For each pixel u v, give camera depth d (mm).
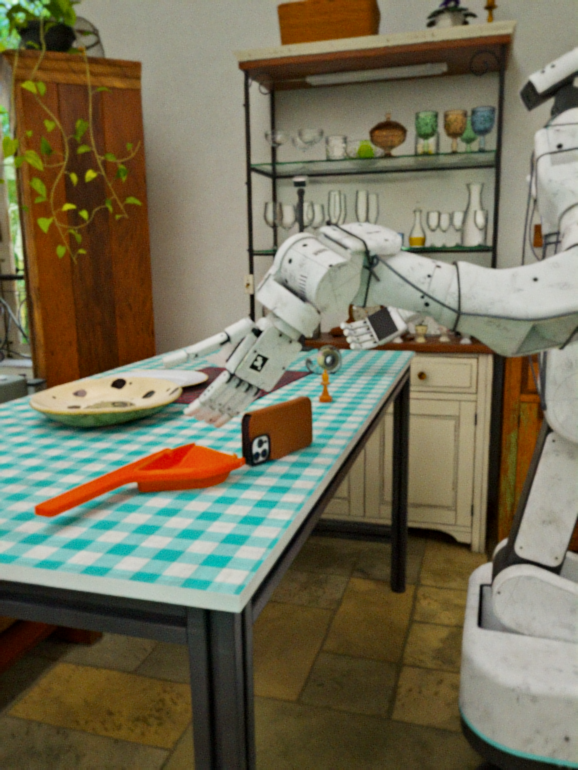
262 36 2734
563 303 826
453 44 2196
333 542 2633
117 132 2333
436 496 2523
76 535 739
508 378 2299
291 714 1645
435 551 2539
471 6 2497
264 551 691
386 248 875
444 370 2419
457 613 2097
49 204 2284
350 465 1166
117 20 2895
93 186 2332
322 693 1723
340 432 1155
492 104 2541
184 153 2924
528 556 1318
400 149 2666
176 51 2848
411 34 2213
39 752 1532
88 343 2416
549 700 1152
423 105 2611
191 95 2866
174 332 3103
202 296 3029
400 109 2637
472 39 2177
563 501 1277
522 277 849
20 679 1801
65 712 1666
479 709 1232
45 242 2300
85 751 1532
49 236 2302
